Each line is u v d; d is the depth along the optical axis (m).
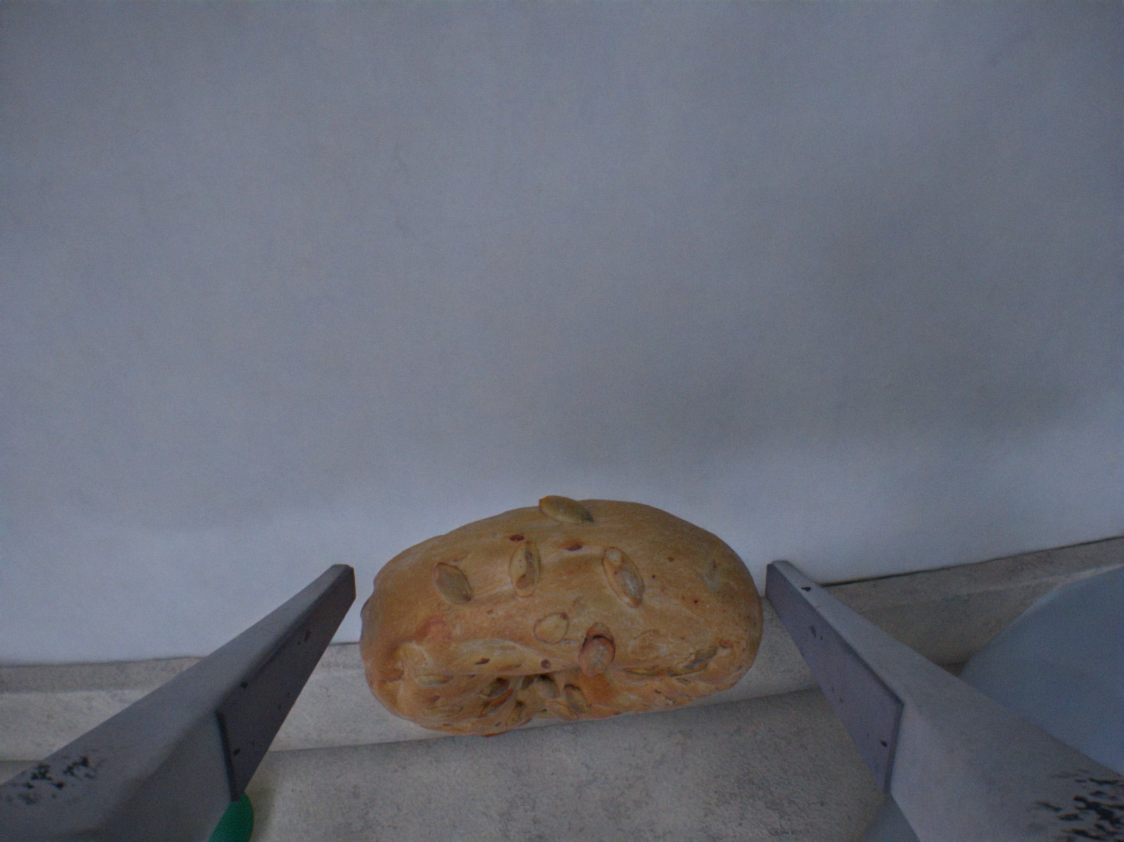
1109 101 0.201
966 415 0.282
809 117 0.199
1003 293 0.245
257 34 0.169
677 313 0.237
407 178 0.199
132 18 0.161
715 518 0.304
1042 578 0.335
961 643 0.362
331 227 0.205
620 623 0.125
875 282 0.237
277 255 0.208
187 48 0.168
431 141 0.193
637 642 0.126
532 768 0.348
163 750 0.077
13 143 0.175
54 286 0.204
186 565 0.289
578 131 0.195
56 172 0.183
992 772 0.072
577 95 0.189
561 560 0.126
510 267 0.220
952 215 0.223
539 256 0.219
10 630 0.306
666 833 0.319
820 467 0.291
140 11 0.161
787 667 0.353
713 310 0.238
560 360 0.244
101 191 0.188
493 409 0.254
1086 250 0.237
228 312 0.218
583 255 0.220
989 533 0.335
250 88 0.177
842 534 0.321
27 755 0.345
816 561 0.332
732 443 0.277
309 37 0.171
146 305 0.213
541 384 0.250
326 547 0.290
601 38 0.180
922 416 0.280
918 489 0.308
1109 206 0.226
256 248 0.206
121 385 0.230
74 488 0.256
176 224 0.198
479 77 0.183
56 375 0.224
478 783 0.343
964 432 0.288
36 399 0.229
